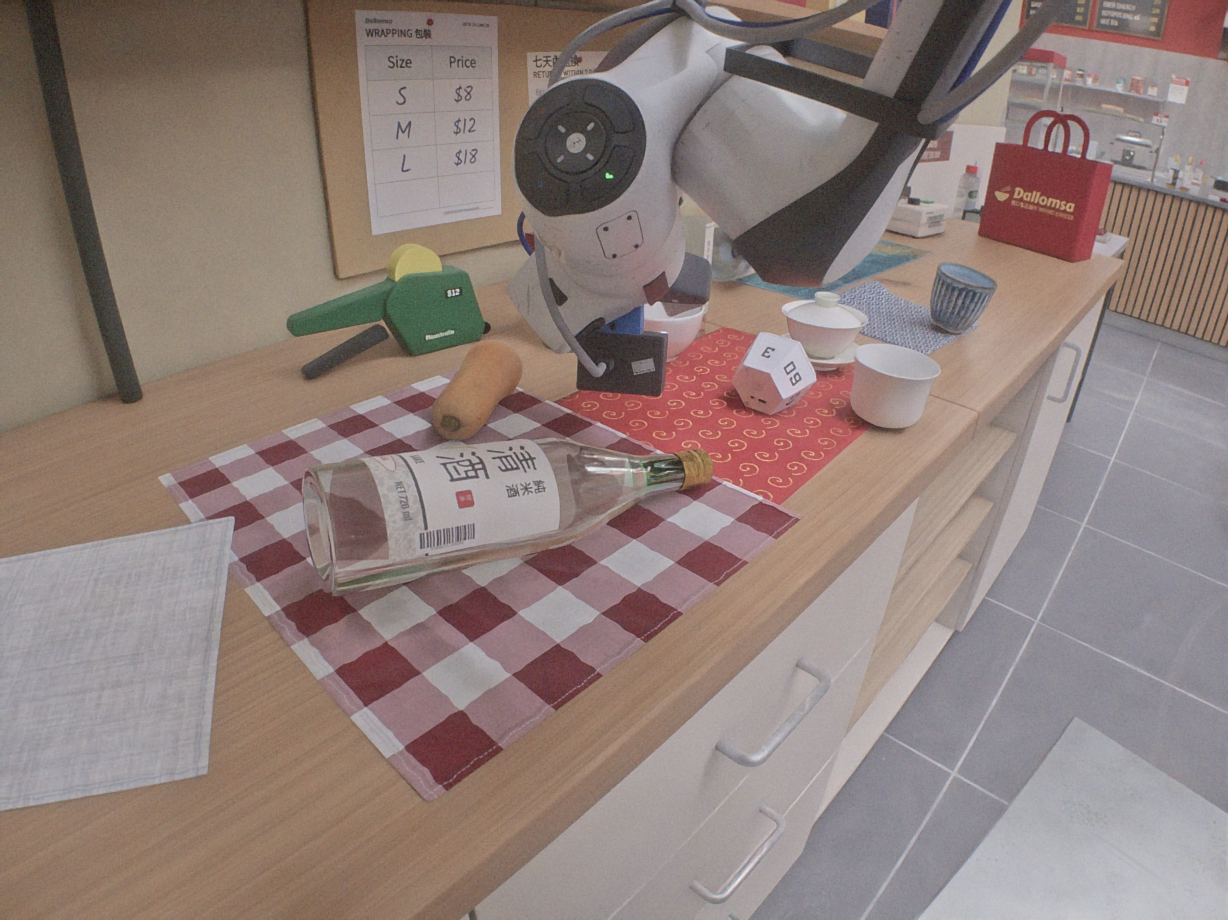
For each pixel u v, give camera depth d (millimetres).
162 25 595
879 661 1213
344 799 317
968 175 2091
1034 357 867
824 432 655
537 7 896
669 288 541
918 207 1445
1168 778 361
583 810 352
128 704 352
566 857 412
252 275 777
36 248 592
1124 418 2847
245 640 403
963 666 1599
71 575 441
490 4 844
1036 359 882
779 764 712
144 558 462
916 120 292
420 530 389
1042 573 1905
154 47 599
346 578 372
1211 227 3384
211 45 639
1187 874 306
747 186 361
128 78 594
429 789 324
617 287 449
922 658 1478
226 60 657
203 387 714
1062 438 2649
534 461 440
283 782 322
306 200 790
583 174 332
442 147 883
